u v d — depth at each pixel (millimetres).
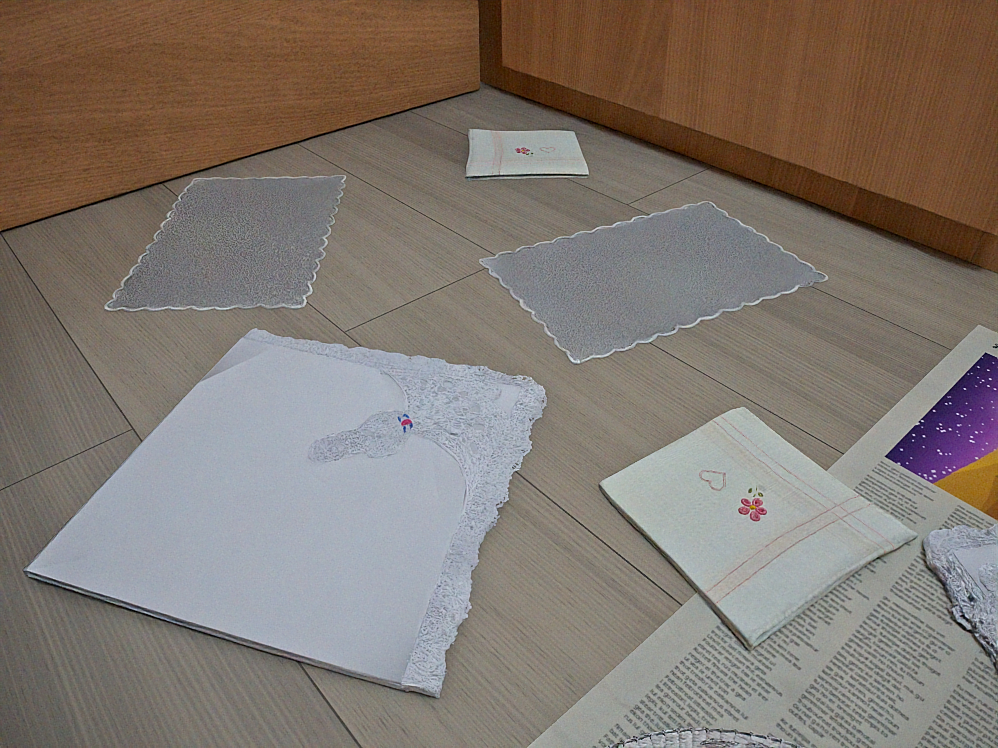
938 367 494
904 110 575
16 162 637
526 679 324
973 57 522
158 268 604
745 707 312
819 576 355
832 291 570
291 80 773
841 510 388
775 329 530
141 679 323
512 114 880
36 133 637
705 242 630
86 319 547
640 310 549
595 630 342
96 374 495
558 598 356
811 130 641
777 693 316
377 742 302
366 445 427
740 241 632
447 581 355
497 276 587
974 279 583
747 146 697
